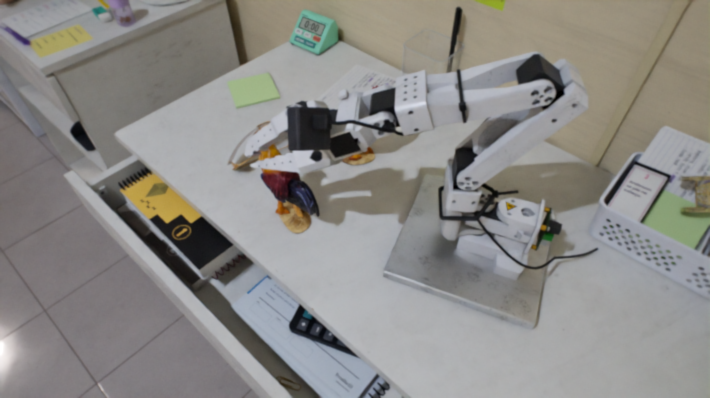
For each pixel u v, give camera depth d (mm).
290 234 605
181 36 1039
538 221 495
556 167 680
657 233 523
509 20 656
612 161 670
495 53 702
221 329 545
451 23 726
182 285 585
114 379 1245
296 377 583
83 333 1331
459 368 488
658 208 564
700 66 530
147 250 620
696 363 491
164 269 601
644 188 568
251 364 518
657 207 564
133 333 1329
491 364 491
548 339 508
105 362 1275
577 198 641
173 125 751
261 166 492
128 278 1448
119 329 1337
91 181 717
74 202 1655
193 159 699
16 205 1649
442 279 542
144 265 643
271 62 867
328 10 904
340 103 457
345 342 517
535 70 387
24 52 895
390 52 852
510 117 452
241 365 520
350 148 439
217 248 628
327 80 828
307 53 886
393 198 644
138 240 631
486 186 521
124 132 741
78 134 1270
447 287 535
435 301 540
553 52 638
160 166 690
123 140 728
